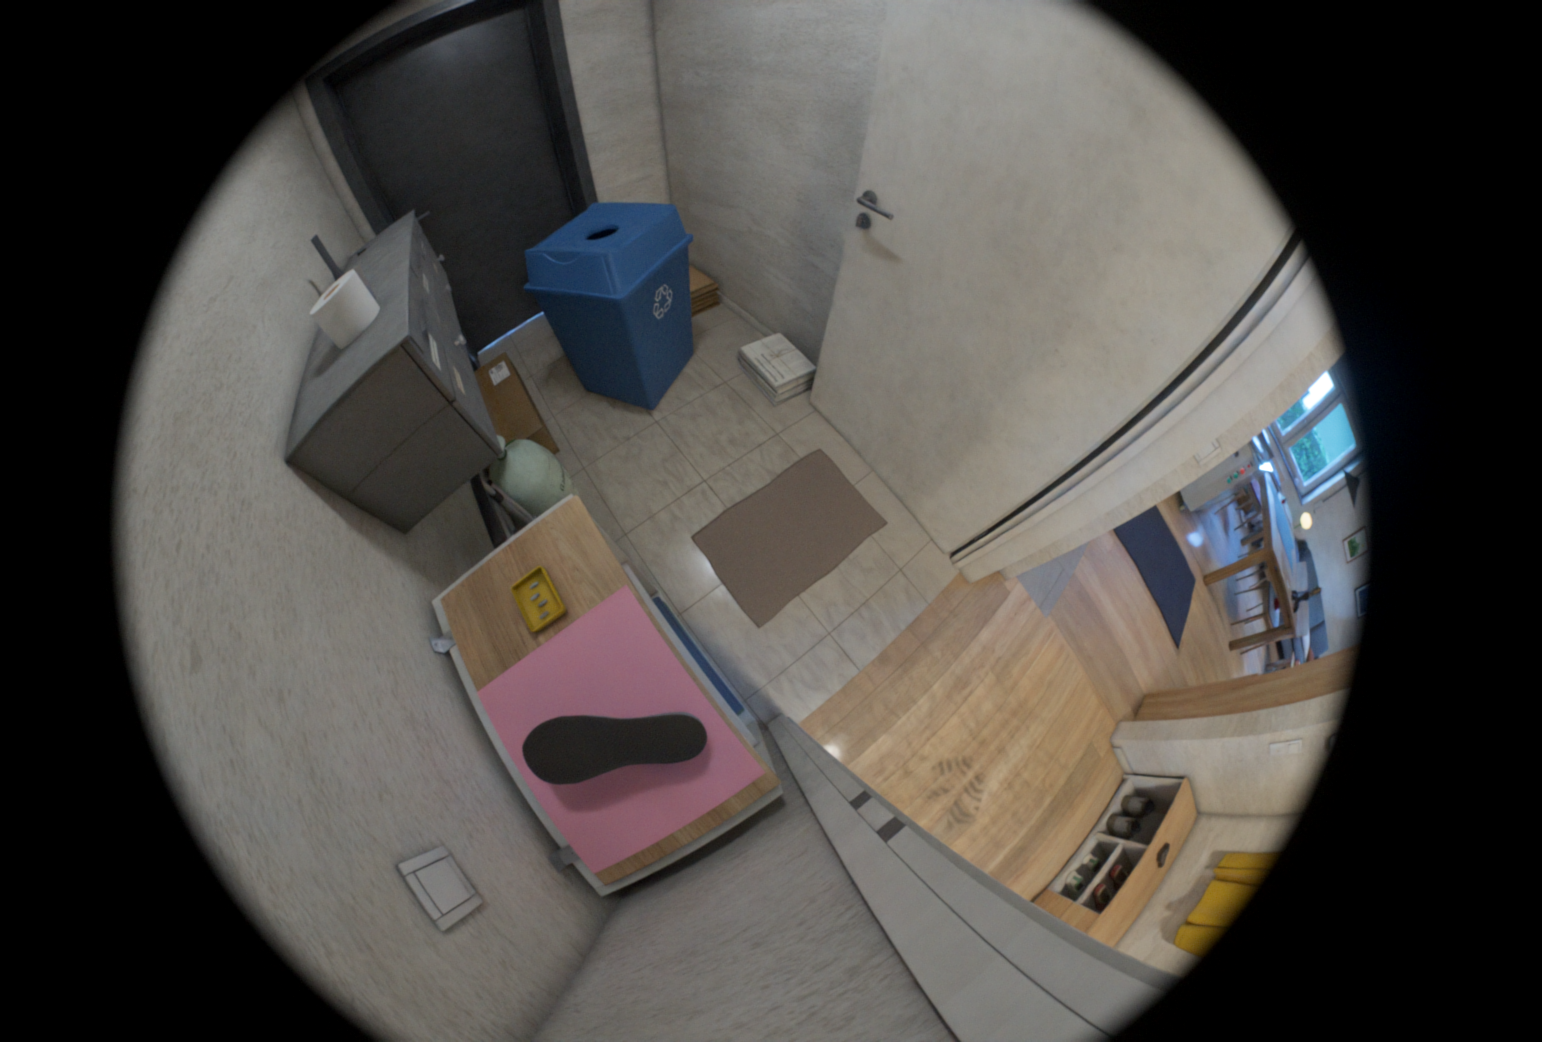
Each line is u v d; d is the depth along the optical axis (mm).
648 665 533
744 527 1527
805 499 1576
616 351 1387
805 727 1254
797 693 1301
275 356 277
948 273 759
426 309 530
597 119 1032
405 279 434
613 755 419
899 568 1476
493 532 759
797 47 531
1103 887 593
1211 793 449
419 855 207
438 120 647
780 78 683
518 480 1158
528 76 719
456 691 508
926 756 1194
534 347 1958
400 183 790
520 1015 109
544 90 833
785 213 1216
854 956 145
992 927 98
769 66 654
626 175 1414
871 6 276
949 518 1343
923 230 725
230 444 168
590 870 417
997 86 272
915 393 1149
